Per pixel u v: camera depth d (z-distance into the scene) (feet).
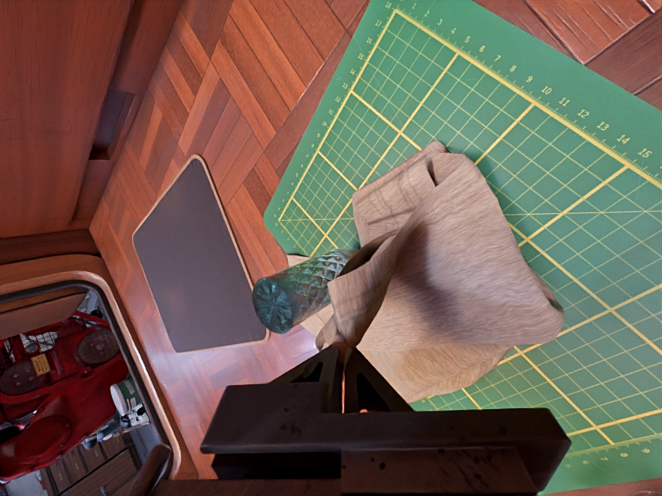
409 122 0.546
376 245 0.558
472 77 0.469
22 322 2.540
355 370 0.350
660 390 0.413
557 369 0.487
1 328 2.433
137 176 1.429
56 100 0.986
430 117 0.521
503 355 0.512
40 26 0.757
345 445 0.201
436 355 0.555
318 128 0.679
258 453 0.229
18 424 4.444
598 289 0.430
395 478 0.184
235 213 0.981
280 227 0.841
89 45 0.853
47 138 1.132
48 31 0.776
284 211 0.815
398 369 0.613
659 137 0.361
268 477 0.231
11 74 0.845
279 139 0.778
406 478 0.184
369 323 0.394
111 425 6.257
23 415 3.959
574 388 0.478
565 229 0.439
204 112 0.962
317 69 0.656
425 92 0.517
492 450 0.192
